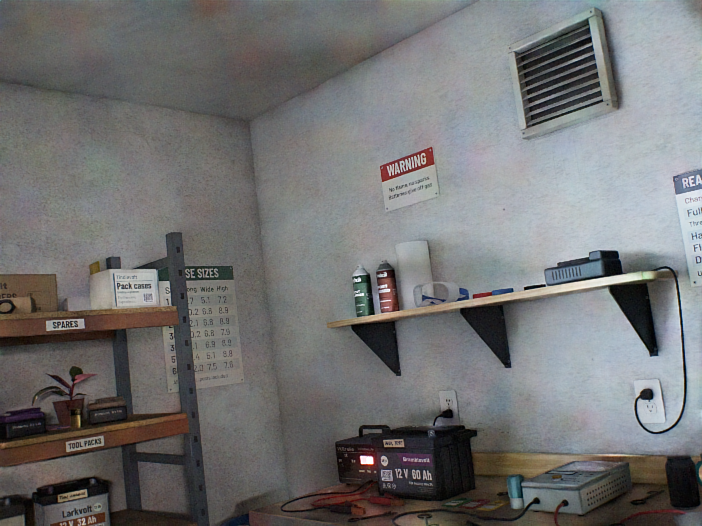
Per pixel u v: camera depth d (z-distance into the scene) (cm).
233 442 285.5
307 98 290.4
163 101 282.5
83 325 200.0
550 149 209.7
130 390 253.9
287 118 299.9
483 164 227.2
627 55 192.1
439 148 240.3
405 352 251.7
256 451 292.5
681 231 181.9
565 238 206.2
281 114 302.9
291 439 298.4
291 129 298.0
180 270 225.2
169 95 277.0
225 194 303.7
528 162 215.2
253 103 297.4
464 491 203.6
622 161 193.5
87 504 205.5
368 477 227.0
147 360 265.4
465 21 232.1
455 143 235.4
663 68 184.9
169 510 261.0
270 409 301.1
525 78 213.8
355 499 208.6
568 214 205.5
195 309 283.3
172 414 218.0
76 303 225.0
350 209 272.0
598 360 198.7
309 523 192.9
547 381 210.5
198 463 217.9
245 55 249.0
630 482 179.1
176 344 223.0
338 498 217.0
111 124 271.3
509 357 218.9
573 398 204.3
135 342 263.3
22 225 241.1
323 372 283.5
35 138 249.3
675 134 182.9
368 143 264.9
